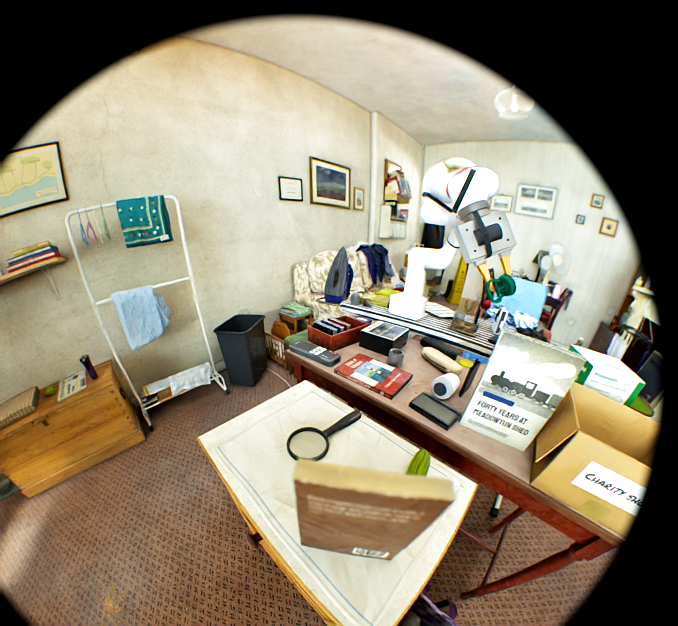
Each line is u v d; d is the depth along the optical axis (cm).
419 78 105.6
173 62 70.4
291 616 62.0
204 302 172.3
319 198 193.5
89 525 84.9
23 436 82.1
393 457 40.3
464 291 309.1
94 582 63.3
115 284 123.9
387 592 22.2
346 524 20.2
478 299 296.8
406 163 237.7
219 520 94.7
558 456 25.5
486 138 176.0
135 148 91.4
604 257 140.8
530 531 71.7
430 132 200.0
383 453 41.3
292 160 158.9
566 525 27.1
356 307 101.6
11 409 81.1
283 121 135.1
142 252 126.6
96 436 113.5
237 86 101.0
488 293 43.0
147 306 124.7
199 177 125.2
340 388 69.2
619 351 92.4
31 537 71.4
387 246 287.0
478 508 88.1
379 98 146.3
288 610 63.8
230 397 173.5
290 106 130.3
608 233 126.0
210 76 87.8
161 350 164.9
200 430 144.6
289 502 34.3
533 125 114.7
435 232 316.1
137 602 60.8
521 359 31.6
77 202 86.9
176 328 166.0
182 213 131.1
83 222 94.6
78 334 119.3
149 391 138.9
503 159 179.0
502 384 35.7
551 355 27.5
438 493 14.7
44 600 50.0
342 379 62.8
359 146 190.6
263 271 194.8
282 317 221.4
